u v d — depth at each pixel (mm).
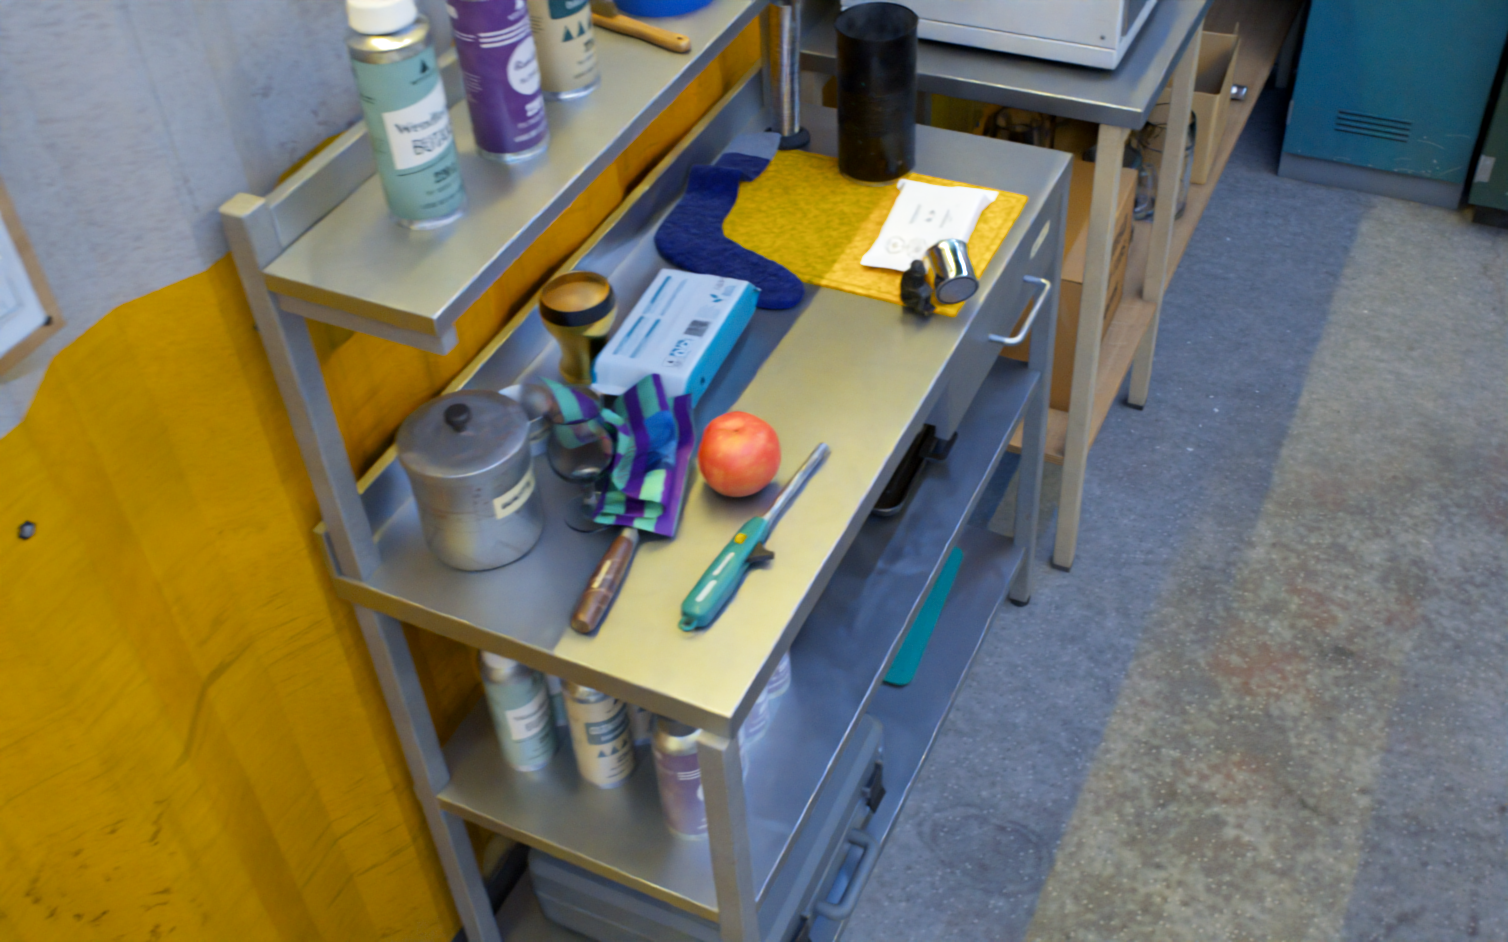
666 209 1941
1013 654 2482
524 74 1299
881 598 1914
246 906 1557
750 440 1507
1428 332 3009
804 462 1563
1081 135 3152
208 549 1418
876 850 2011
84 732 1284
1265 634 2478
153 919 1450
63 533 1205
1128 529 2670
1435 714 2341
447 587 1488
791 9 1922
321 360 1469
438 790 1738
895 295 1779
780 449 1603
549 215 1297
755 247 1869
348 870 1783
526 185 1315
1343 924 2096
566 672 1426
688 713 1376
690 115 2001
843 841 2004
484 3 1244
